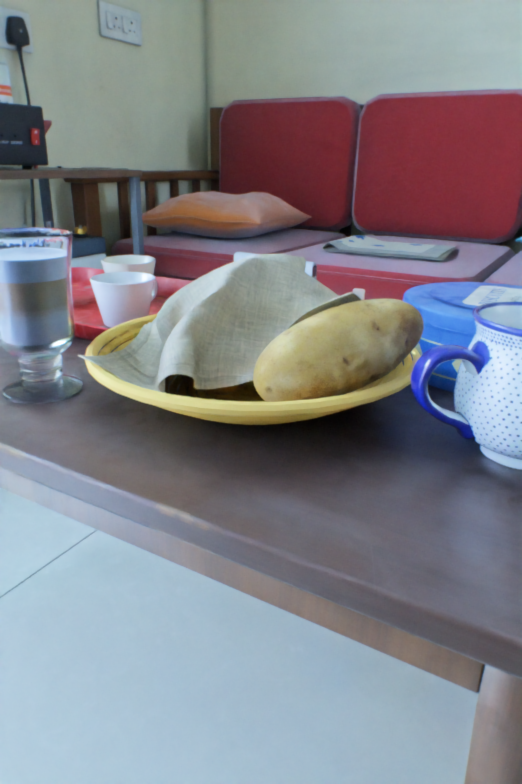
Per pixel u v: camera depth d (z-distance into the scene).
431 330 0.549
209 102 2.143
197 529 0.349
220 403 0.388
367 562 0.313
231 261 1.428
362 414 0.497
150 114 1.908
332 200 1.846
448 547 0.326
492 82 1.666
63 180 1.660
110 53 1.714
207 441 0.445
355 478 0.396
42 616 0.836
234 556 0.340
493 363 0.384
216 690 0.724
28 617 0.834
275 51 1.958
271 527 0.342
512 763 0.327
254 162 1.941
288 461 0.417
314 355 0.404
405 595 0.290
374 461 0.419
